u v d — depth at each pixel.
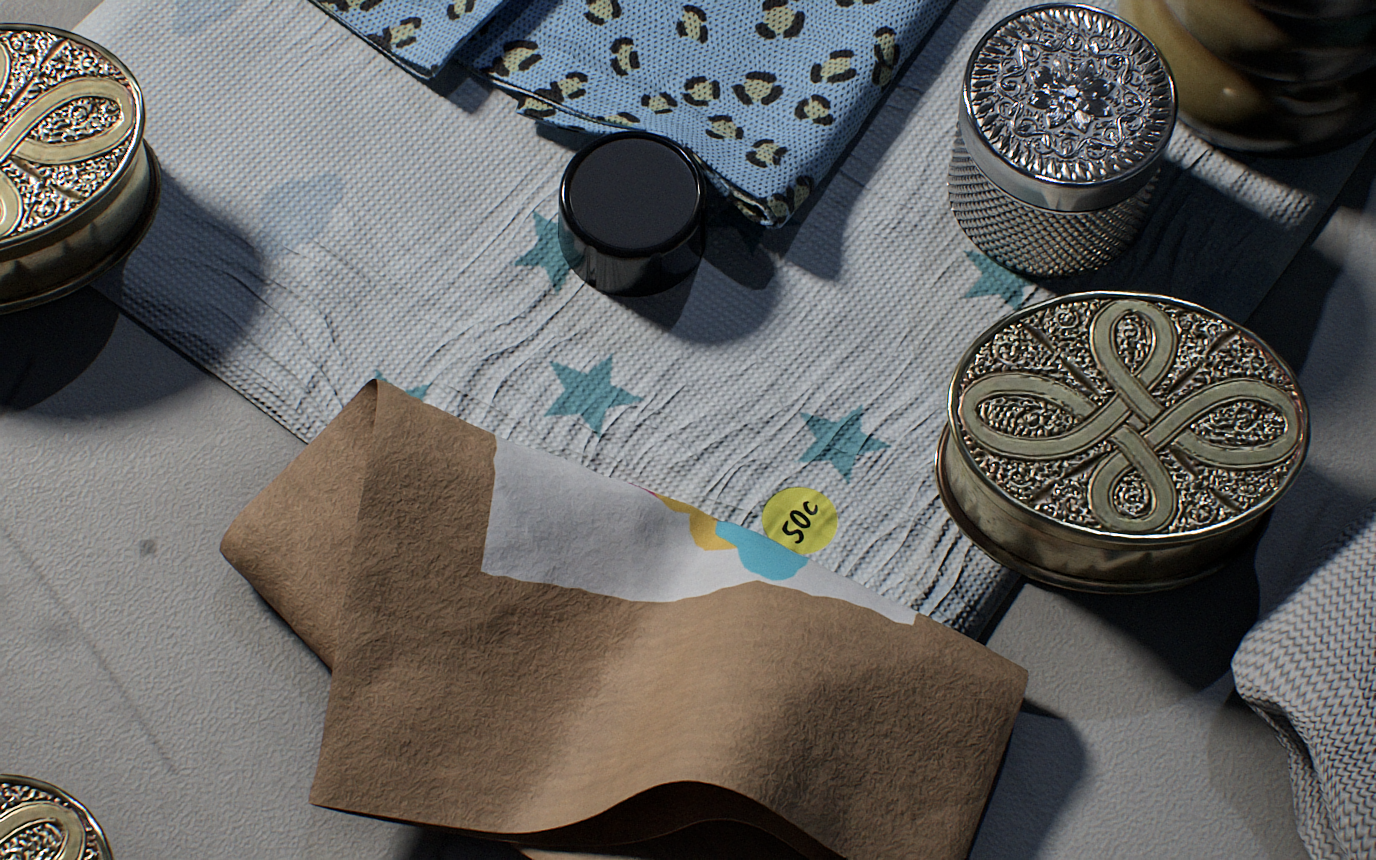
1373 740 0.723
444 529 0.748
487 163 0.820
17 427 0.784
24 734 0.748
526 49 0.831
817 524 0.775
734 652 0.731
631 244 0.787
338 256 0.806
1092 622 0.766
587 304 0.802
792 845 0.716
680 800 0.723
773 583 0.746
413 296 0.802
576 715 0.746
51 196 0.772
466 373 0.792
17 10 0.840
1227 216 0.816
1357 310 0.806
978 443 0.745
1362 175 0.824
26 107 0.783
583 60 0.828
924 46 0.838
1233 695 0.758
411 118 0.825
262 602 0.764
